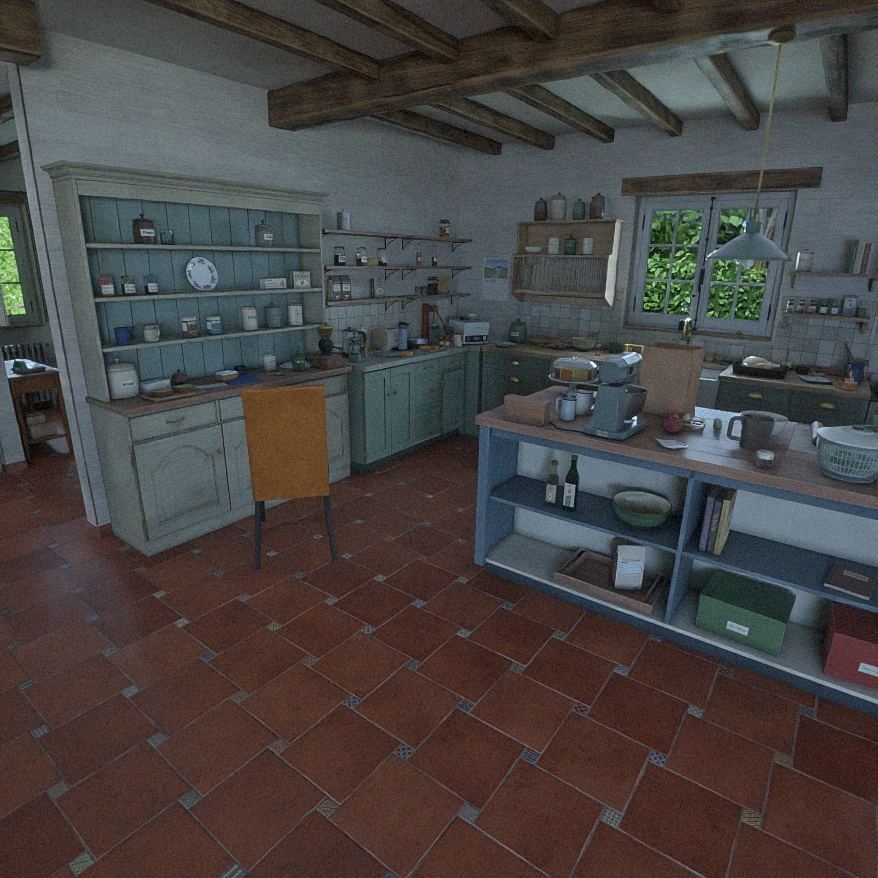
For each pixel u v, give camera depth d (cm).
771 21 201.9
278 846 159.5
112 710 207.4
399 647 246.7
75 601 274.1
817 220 393.0
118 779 178.9
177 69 319.9
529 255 507.3
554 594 285.2
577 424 265.5
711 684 225.5
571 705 214.7
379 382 434.7
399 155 484.1
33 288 610.4
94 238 301.4
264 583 294.2
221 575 300.7
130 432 295.7
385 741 197.2
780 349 426.9
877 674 204.1
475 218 560.6
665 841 161.9
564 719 208.0
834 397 361.5
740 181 415.2
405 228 509.3
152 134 316.6
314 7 246.4
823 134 378.3
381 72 311.8
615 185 471.9
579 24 243.0
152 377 343.5
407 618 267.1
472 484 431.1
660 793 177.6
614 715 209.8
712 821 167.9
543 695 219.7
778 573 217.6
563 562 297.3
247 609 271.6
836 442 195.4
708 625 240.7
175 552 323.4
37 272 595.1
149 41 283.4
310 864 154.7
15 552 318.7
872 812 169.2
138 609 269.4
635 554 266.1
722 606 234.5
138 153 312.6
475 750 194.0
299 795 175.7
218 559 316.9
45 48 266.2
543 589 288.6
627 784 180.9
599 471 288.0
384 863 155.5
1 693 213.1
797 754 191.5
